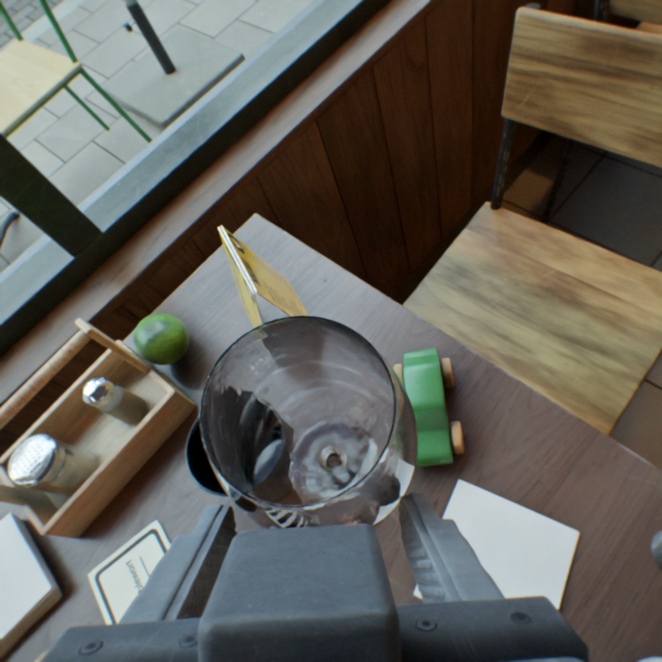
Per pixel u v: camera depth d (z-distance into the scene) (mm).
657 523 460
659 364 1242
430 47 931
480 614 112
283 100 830
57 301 731
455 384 563
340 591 84
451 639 104
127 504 585
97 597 542
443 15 909
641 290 853
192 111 896
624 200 1475
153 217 774
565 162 1229
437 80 1004
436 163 1179
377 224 1132
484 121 1241
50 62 1661
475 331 886
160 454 605
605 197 1494
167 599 143
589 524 472
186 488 578
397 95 936
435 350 550
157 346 591
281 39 847
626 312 841
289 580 89
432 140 1111
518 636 104
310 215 939
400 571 489
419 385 507
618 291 861
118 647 107
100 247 735
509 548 474
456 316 908
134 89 2211
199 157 777
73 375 735
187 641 107
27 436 595
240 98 798
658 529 458
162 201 770
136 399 611
